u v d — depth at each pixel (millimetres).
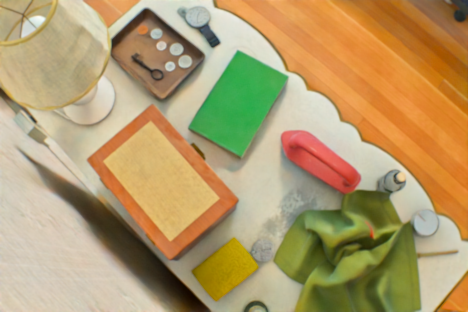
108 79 960
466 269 869
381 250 836
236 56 946
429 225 866
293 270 865
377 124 1750
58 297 407
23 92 684
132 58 966
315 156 840
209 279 848
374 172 914
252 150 925
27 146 1123
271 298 861
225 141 906
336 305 838
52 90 681
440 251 878
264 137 931
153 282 957
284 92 952
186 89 954
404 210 897
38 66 630
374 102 1769
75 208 952
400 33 1837
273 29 1838
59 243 587
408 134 1741
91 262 649
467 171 1707
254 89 929
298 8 1860
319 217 878
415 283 861
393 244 867
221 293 843
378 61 1808
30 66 625
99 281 591
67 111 935
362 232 839
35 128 1343
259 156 922
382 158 920
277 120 938
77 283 499
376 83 1787
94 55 704
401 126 1748
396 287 861
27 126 1329
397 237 860
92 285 545
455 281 864
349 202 872
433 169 1710
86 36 673
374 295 842
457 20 1841
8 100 1588
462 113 1760
